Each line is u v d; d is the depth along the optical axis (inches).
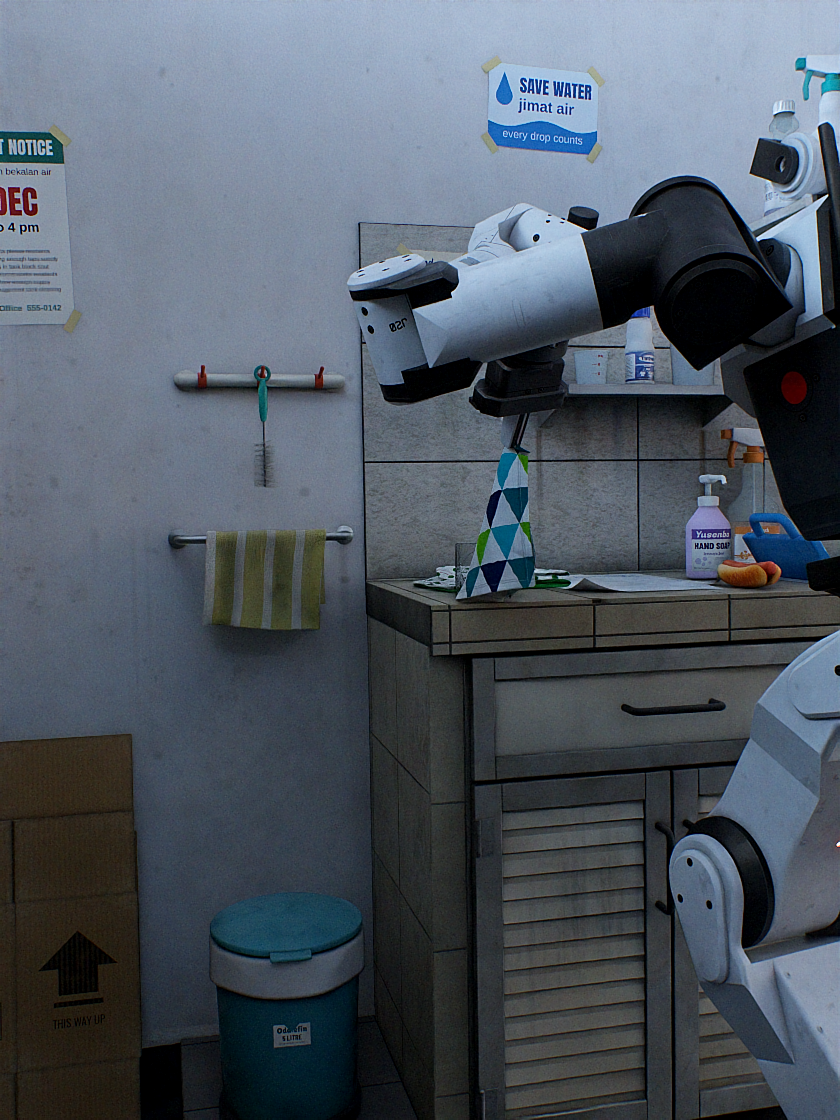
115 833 68.17
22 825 67.03
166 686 70.23
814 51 78.59
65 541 68.39
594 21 74.71
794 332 39.39
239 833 71.75
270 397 70.88
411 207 72.41
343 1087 60.47
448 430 73.39
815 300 37.92
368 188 71.70
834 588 41.68
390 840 67.06
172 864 70.85
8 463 67.41
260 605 68.49
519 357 49.53
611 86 75.21
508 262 38.75
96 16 67.36
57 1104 65.46
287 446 71.28
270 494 71.18
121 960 67.30
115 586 69.21
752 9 77.34
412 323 40.35
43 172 67.04
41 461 67.84
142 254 68.64
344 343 71.82
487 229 46.38
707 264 35.38
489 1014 57.23
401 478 72.81
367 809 73.66
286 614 68.84
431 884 57.07
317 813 72.88
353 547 72.59
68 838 67.53
